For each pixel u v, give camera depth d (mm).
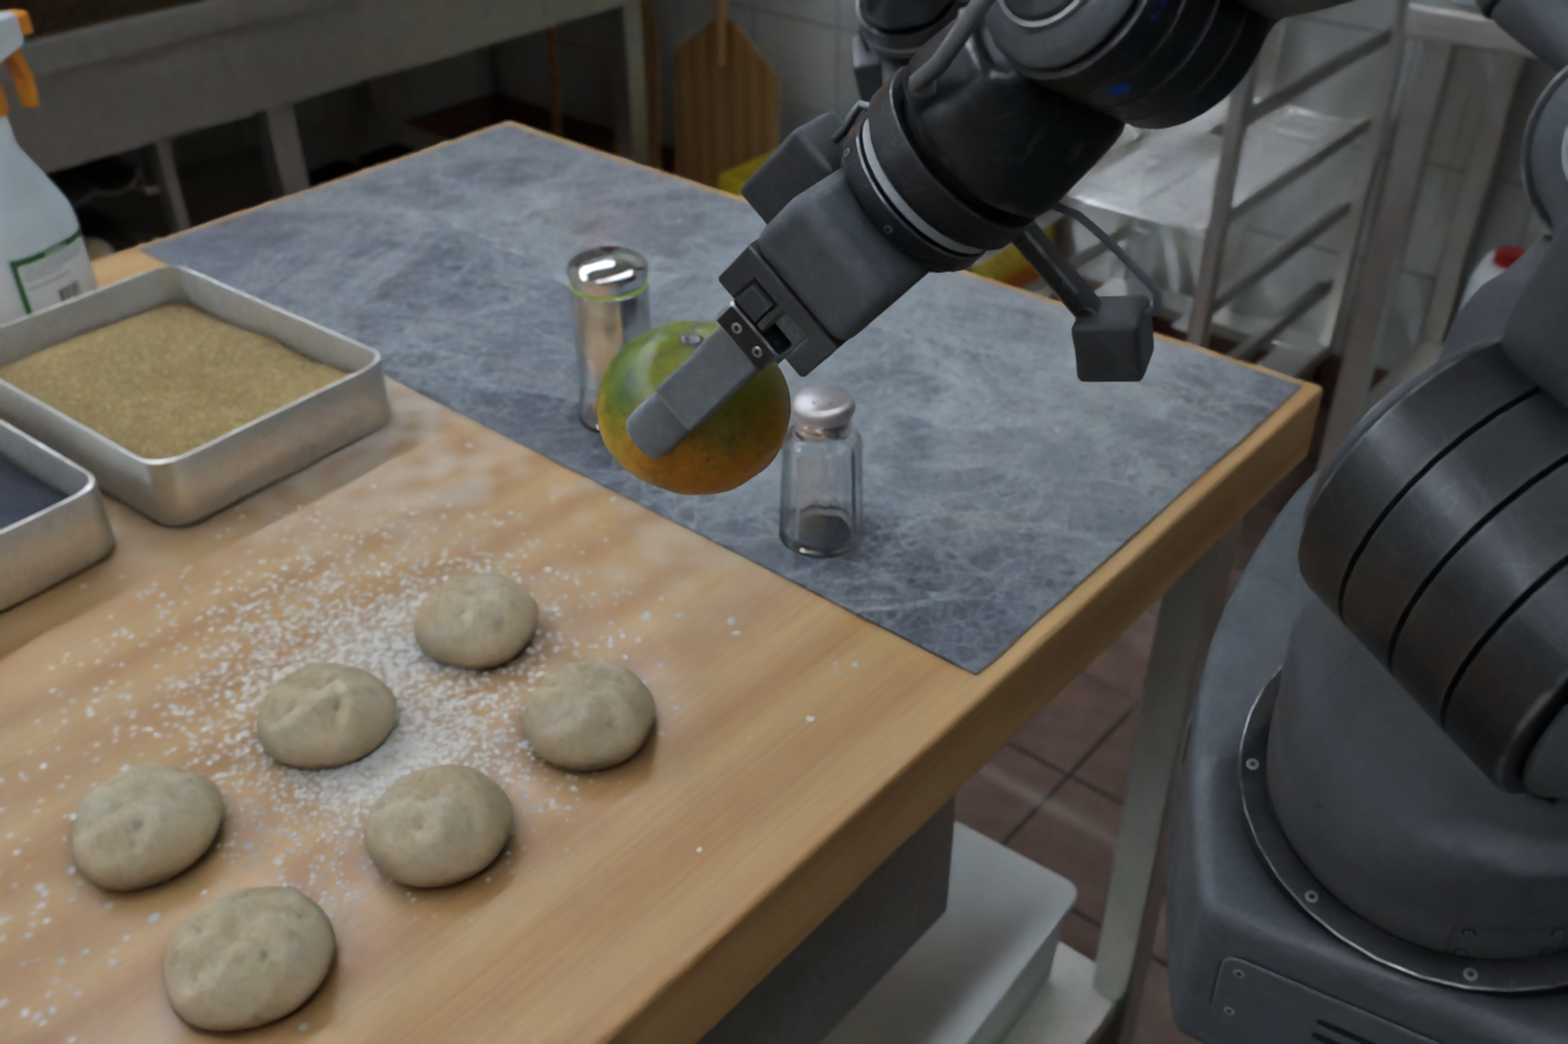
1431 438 411
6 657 793
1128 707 2085
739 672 777
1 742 737
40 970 620
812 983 774
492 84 4071
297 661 788
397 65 2558
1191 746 618
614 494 923
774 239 478
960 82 448
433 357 1075
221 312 1088
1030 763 1991
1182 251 2874
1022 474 936
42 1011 602
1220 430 980
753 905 647
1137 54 417
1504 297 716
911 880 828
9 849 677
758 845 675
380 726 723
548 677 739
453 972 617
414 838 644
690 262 1213
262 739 716
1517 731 390
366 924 638
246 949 590
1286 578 704
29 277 1083
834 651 791
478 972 617
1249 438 974
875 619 812
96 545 855
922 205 471
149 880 650
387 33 2519
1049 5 416
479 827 655
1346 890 515
